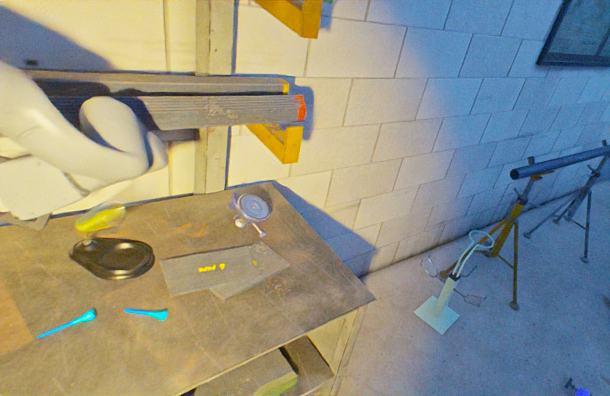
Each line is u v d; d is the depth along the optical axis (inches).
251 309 43.14
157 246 46.04
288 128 39.39
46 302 38.26
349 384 78.45
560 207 132.75
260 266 47.33
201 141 52.18
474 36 77.85
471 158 102.72
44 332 36.29
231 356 38.74
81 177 31.74
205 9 44.09
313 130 65.41
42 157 26.53
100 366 35.29
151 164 32.76
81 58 42.52
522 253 128.77
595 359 102.70
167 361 36.91
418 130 82.66
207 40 45.33
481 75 86.11
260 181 64.48
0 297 37.66
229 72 48.24
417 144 85.05
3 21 38.18
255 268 46.59
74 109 32.23
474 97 88.89
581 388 91.18
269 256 48.88
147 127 35.65
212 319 41.08
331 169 72.95
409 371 84.31
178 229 48.73
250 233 51.46
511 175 90.12
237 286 44.36
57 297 38.84
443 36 72.54
